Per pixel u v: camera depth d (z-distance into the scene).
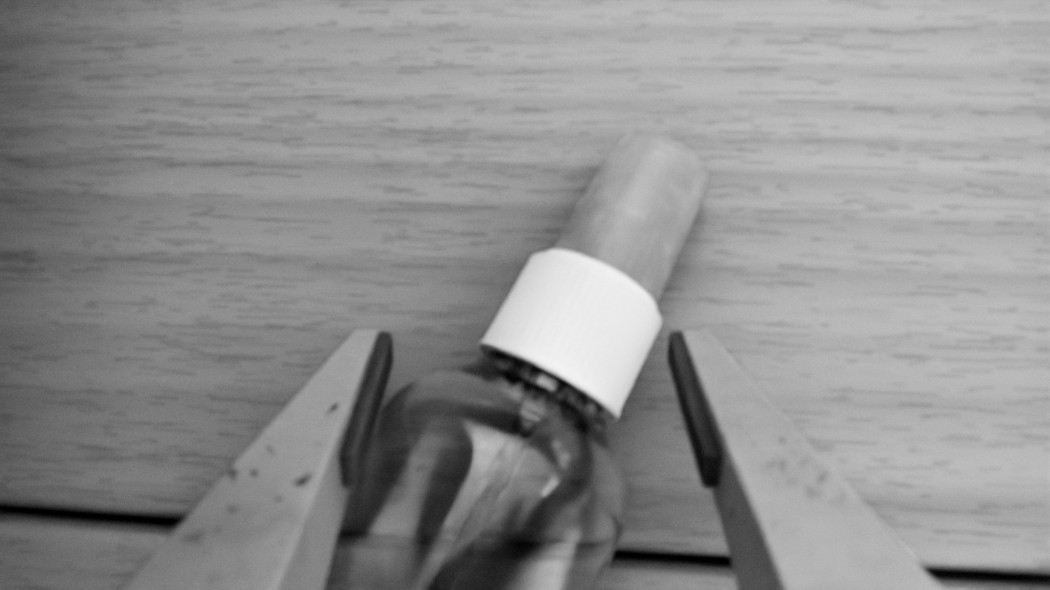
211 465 0.153
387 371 0.130
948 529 0.139
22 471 0.158
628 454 0.145
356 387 0.116
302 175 0.155
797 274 0.144
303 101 0.156
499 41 0.153
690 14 0.149
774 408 0.110
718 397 0.113
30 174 0.162
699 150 0.148
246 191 0.156
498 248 0.150
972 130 0.143
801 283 0.144
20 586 0.156
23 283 0.160
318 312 0.153
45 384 0.158
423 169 0.153
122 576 0.154
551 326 0.122
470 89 0.153
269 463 0.099
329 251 0.154
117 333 0.157
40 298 0.160
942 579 0.141
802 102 0.146
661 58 0.149
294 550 0.085
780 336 0.144
